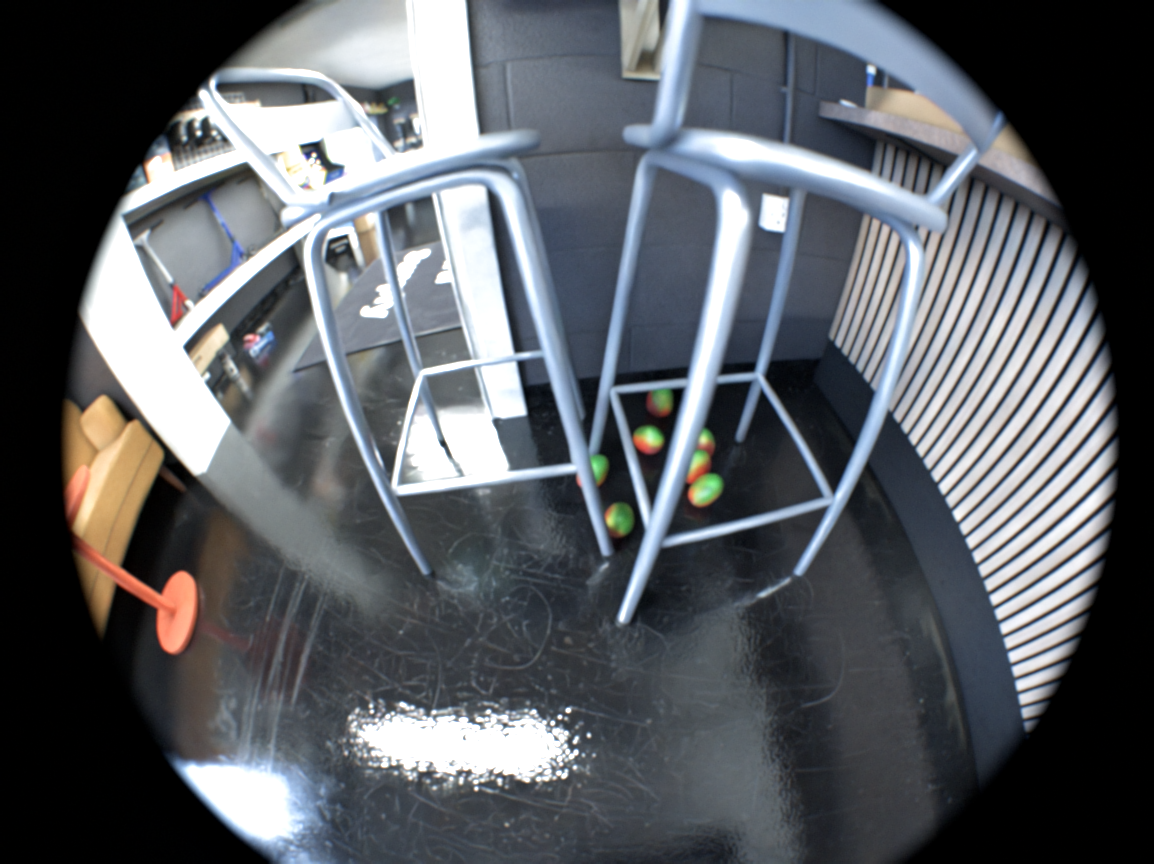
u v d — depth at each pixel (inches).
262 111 6.41
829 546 29.14
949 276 17.92
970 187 11.69
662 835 14.41
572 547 31.21
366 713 20.36
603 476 33.22
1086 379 6.28
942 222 6.74
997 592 14.57
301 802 12.41
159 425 27.76
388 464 37.73
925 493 25.73
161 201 26.49
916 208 6.57
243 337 70.90
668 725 20.85
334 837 10.94
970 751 10.46
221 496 34.51
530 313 33.09
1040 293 9.04
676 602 27.50
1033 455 12.07
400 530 24.23
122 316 16.72
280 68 40.12
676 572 29.22
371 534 31.97
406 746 18.99
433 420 36.18
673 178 24.48
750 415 33.57
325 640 24.24
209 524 31.21
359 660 23.53
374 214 17.90
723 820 14.62
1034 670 7.85
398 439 40.13
